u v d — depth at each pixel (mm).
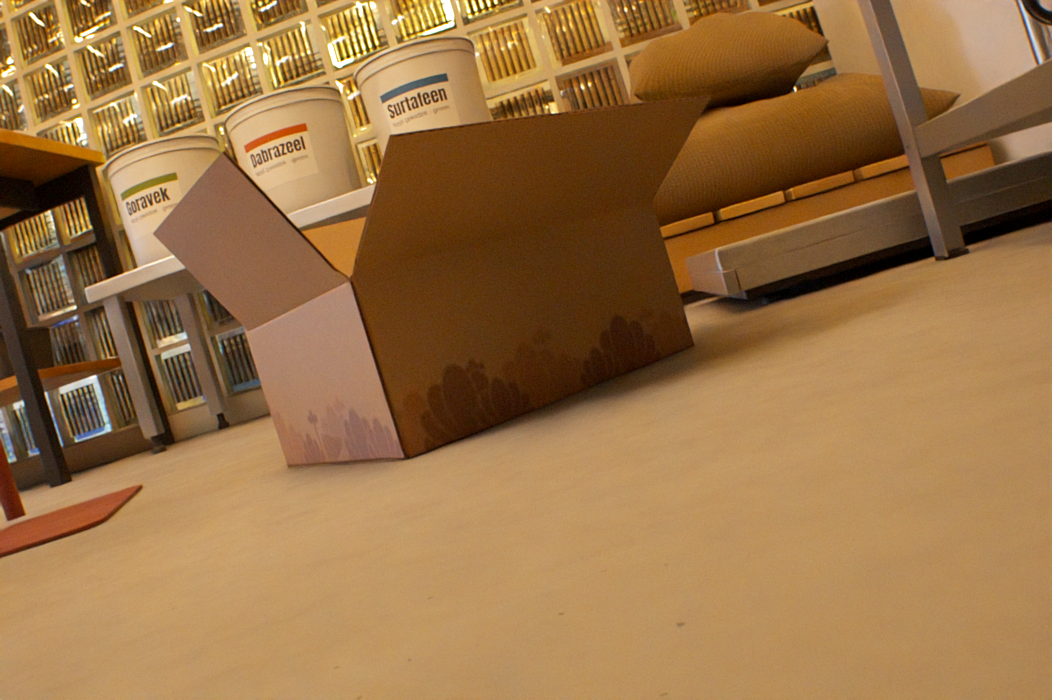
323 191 2053
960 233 880
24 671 307
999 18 1307
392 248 605
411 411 613
